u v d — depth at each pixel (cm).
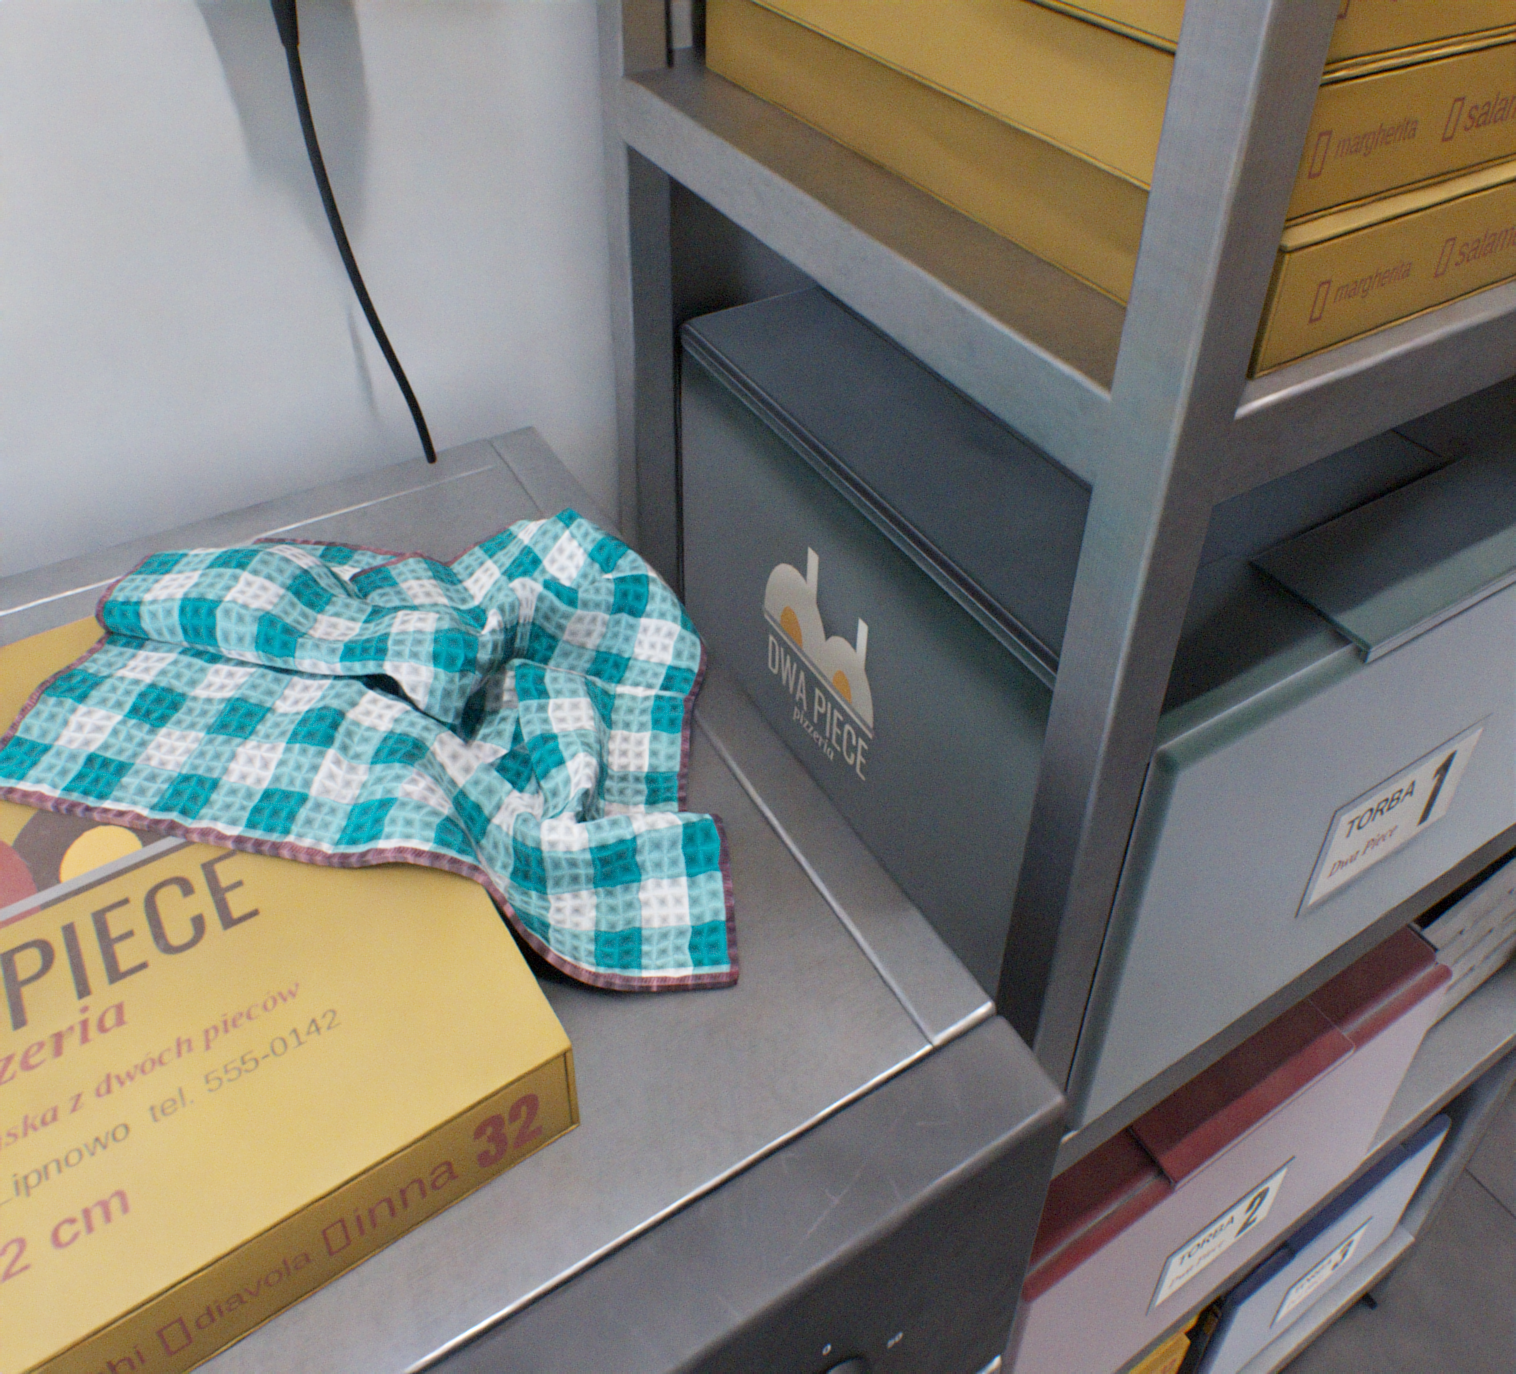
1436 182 47.4
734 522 85.0
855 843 54.9
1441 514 67.1
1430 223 46.8
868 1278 43.0
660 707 59.4
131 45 62.3
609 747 58.2
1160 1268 91.2
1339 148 43.1
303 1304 39.7
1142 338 42.2
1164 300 40.9
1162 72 44.1
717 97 69.5
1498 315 50.5
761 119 66.7
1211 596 62.1
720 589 90.1
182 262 68.4
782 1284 40.5
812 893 52.8
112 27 61.5
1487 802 80.3
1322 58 36.9
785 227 60.7
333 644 54.3
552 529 66.5
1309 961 75.9
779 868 53.8
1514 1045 126.9
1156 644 48.0
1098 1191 83.1
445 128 72.8
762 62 68.3
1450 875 85.0
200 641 55.3
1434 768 71.0
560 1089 42.8
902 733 72.3
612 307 82.9
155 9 62.1
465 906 46.2
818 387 77.7
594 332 84.8
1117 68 45.8
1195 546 46.2
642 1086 45.8
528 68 73.8
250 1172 38.3
